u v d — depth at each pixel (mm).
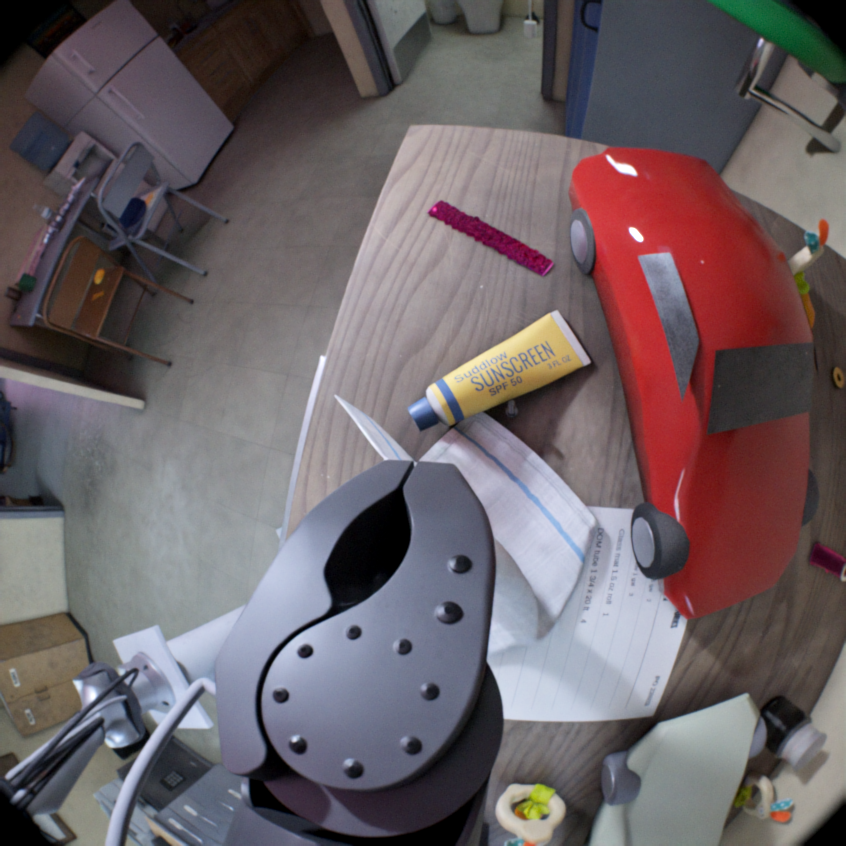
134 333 1596
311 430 314
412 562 89
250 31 1279
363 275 325
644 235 194
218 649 451
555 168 306
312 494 307
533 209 304
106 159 1109
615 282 221
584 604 253
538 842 145
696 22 212
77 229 1291
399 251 322
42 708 793
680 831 112
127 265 1737
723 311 159
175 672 325
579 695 240
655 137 613
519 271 298
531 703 247
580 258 266
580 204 242
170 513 1382
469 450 272
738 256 156
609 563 254
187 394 1435
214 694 89
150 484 1428
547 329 280
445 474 133
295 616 75
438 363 301
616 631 244
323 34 1867
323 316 1341
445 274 310
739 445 175
